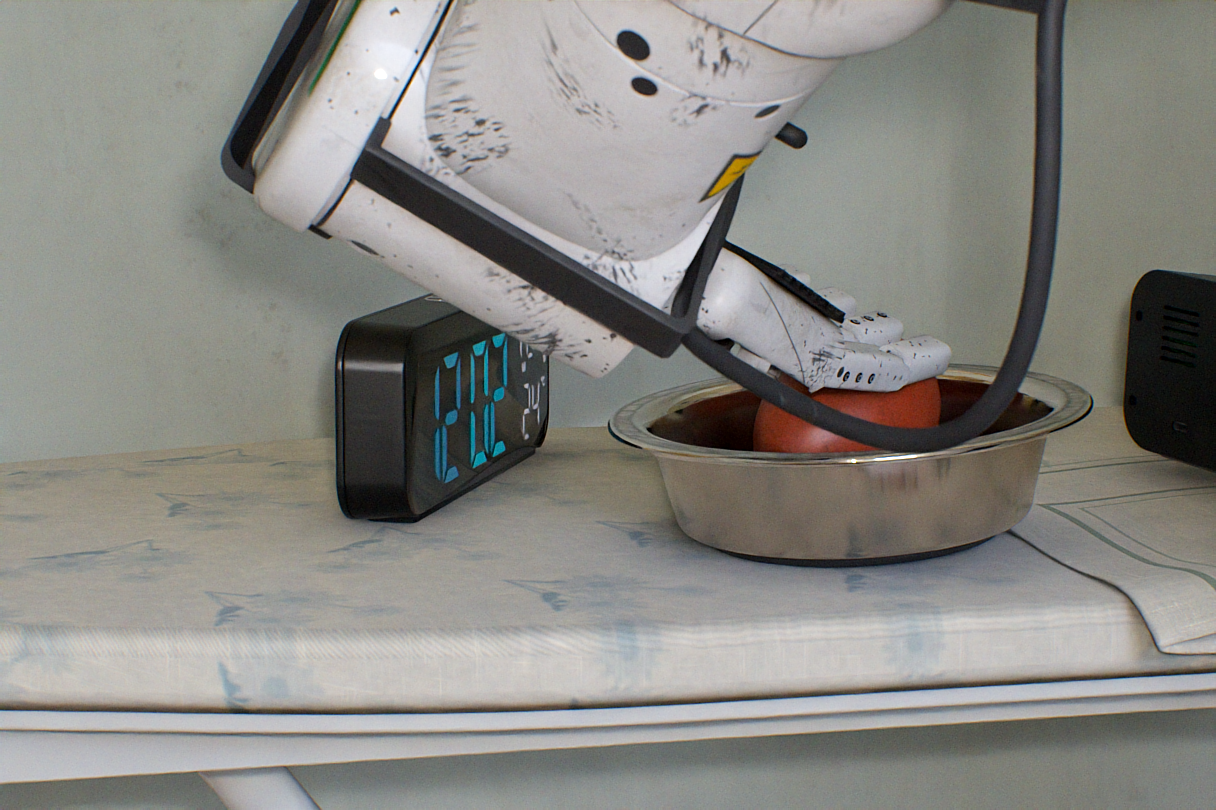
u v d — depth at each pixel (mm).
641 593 911
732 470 935
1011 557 968
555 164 624
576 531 1011
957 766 1533
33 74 1363
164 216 1388
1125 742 1554
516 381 1133
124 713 870
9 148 1365
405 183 638
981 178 1484
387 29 634
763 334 844
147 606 890
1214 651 889
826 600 902
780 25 559
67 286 1382
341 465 1004
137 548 979
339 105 635
